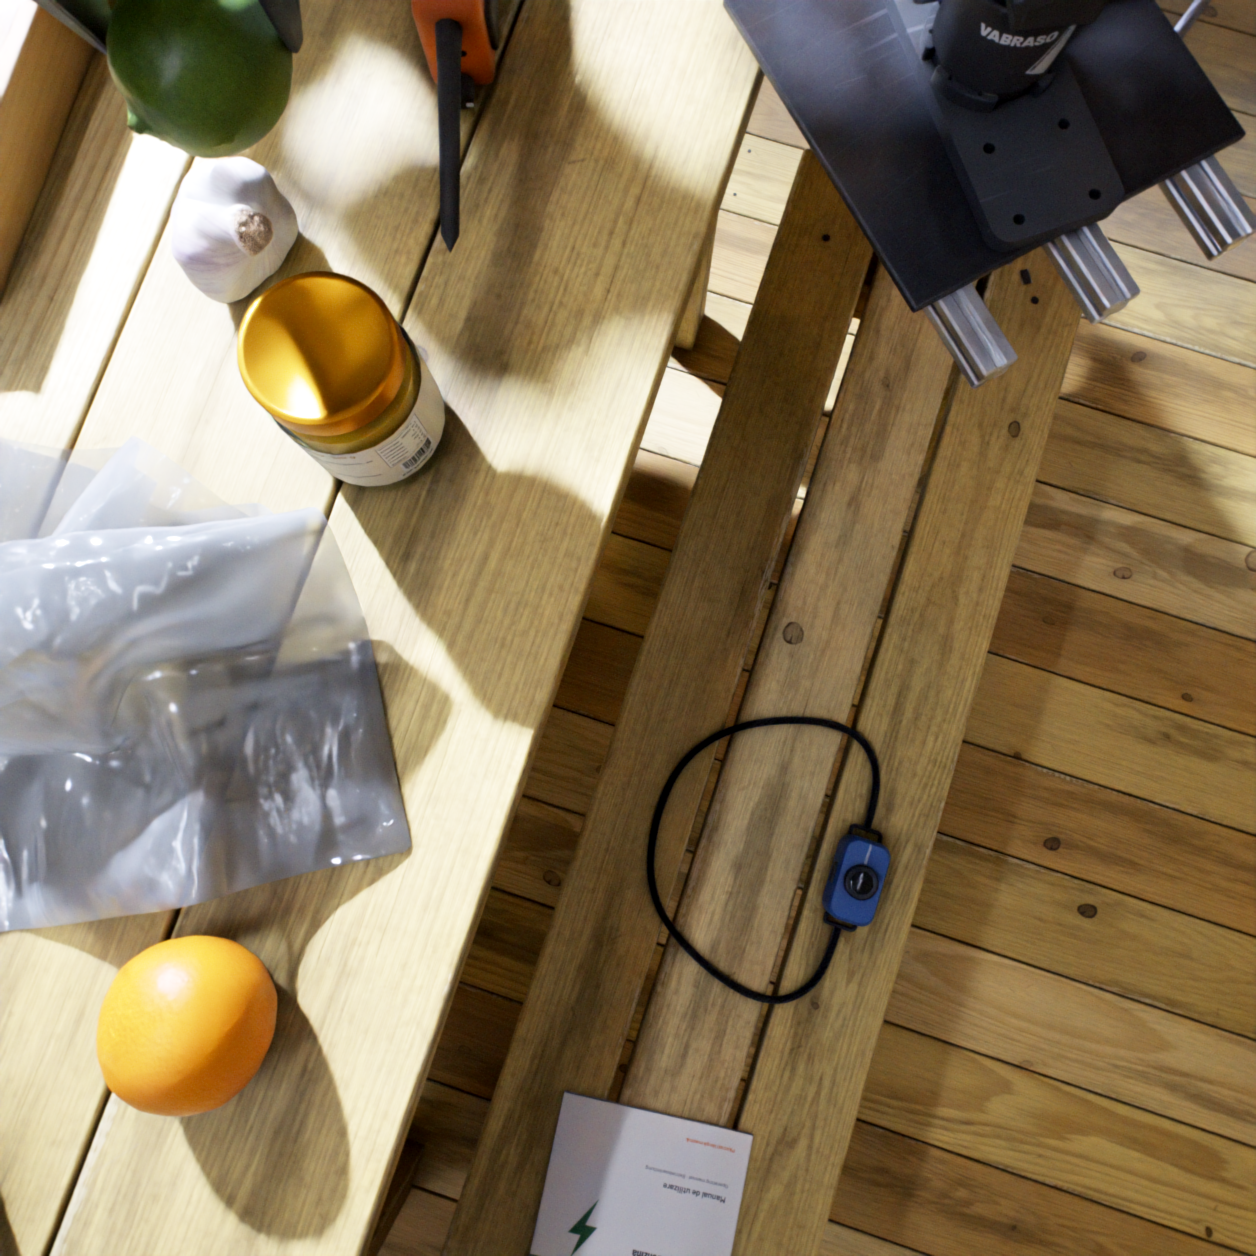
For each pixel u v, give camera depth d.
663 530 1.253
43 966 0.461
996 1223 1.136
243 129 0.365
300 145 0.517
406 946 0.460
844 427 0.803
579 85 0.520
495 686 0.476
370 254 0.508
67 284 0.507
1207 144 0.483
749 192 1.316
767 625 0.783
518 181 0.513
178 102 0.348
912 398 0.806
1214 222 0.485
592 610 1.239
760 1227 0.720
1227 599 1.233
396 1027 0.455
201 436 0.495
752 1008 0.741
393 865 0.465
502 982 1.179
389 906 0.463
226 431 0.496
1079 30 0.492
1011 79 0.457
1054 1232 1.134
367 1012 0.456
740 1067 0.735
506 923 1.188
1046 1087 1.155
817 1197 0.722
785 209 0.831
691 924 0.750
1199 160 0.484
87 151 0.518
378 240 0.509
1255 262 1.294
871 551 0.788
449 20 0.468
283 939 0.461
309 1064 0.453
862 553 0.788
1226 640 1.226
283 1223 0.444
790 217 0.829
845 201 0.484
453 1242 0.721
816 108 0.488
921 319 0.815
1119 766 1.205
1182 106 0.486
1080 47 0.491
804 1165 0.725
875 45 0.492
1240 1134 1.146
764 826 0.759
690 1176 0.721
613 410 0.495
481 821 0.468
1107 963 1.174
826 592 0.784
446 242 0.457
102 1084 0.453
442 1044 1.170
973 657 0.776
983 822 1.198
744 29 0.494
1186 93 0.487
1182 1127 1.147
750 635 0.781
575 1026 0.741
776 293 0.819
